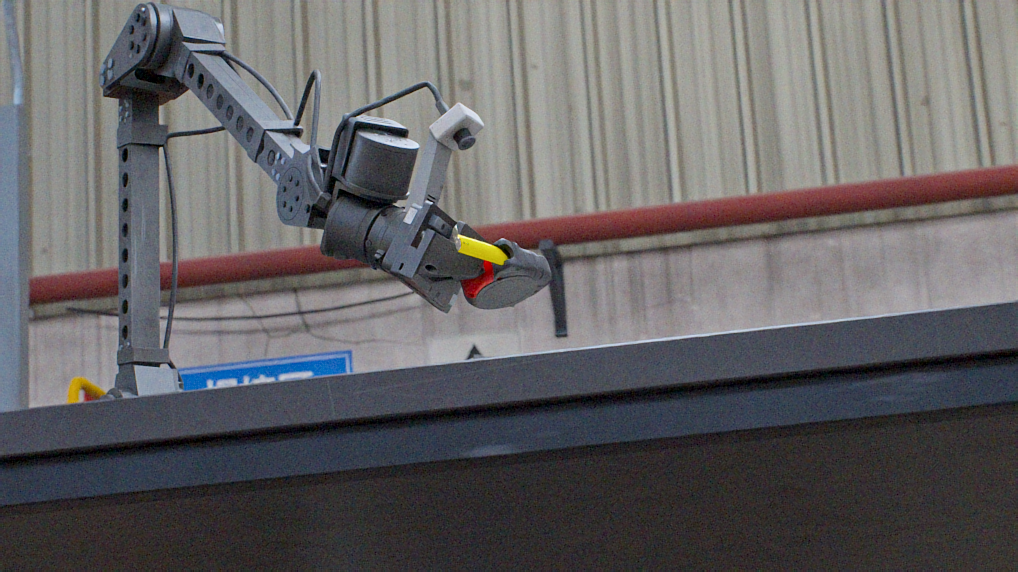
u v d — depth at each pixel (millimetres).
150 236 2571
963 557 2316
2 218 5788
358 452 1624
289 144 2311
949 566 2363
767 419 1579
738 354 1583
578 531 2060
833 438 1770
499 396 1606
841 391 1575
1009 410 1569
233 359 7869
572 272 7746
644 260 7715
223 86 2411
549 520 2004
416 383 1618
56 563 2049
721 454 1799
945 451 1839
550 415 1606
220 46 2505
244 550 2047
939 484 1962
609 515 2000
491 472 1808
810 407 1576
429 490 1857
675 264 7693
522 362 1609
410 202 2150
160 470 1646
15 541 1947
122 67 2562
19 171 5815
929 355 1560
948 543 2235
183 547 2017
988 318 1559
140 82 2591
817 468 1870
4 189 5806
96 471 1655
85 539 1957
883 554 2271
